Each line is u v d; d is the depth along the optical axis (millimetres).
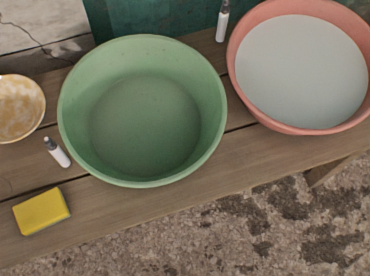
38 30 963
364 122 1005
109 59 947
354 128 999
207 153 836
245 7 1287
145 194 933
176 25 1254
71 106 902
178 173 822
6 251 885
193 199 932
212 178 949
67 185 936
